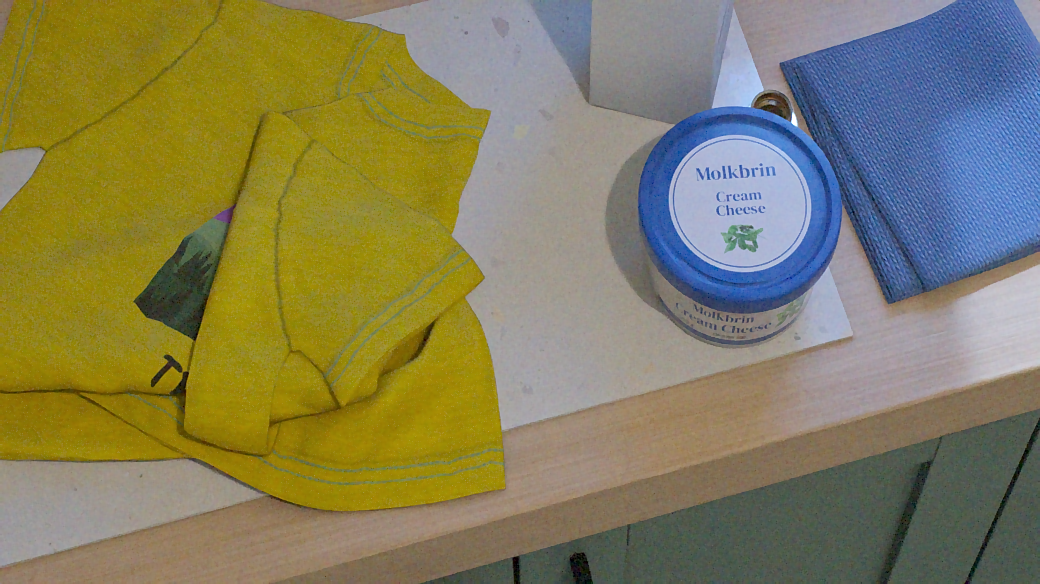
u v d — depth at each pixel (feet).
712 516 2.707
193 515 2.351
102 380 2.371
